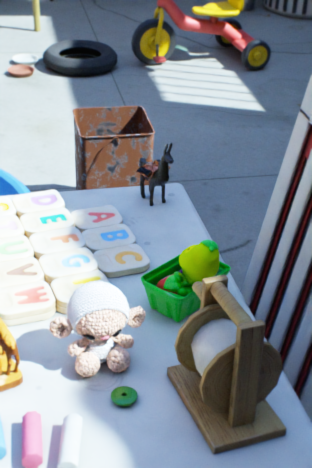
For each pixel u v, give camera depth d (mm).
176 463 866
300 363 1130
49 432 900
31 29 4545
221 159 3162
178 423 917
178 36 4525
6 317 1054
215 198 2877
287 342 1200
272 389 907
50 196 1341
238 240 2630
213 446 874
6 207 1306
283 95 3779
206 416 911
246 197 2891
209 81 3920
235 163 3133
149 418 923
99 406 937
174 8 3962
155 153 3193
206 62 4159
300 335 1135
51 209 1298
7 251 1188
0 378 958
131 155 2542
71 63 3871
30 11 4843
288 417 932
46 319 1078
